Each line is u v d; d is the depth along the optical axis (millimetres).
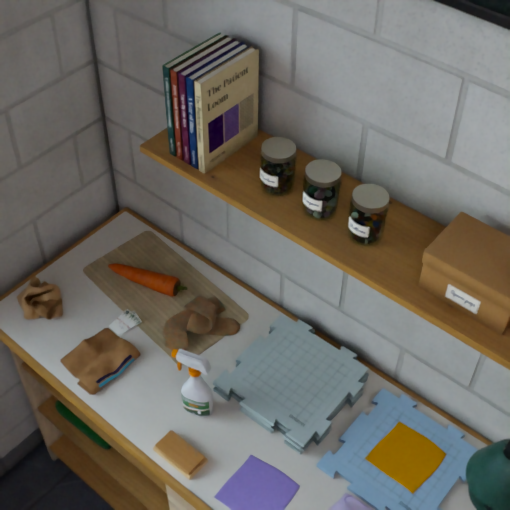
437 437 1905
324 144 1730
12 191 2163
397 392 2018
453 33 1338
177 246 2404
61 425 2538
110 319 2193
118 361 2066
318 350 2057
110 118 2298
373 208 1487
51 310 2211
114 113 2266
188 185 2211
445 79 1406
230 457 1881
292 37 1613
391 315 1908
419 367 1947
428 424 1932
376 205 1492
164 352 2111
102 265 2341
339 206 1654
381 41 1461
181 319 2183
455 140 1474
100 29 2074
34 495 2735
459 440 1898
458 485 1822
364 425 1932
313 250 1572
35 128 2118
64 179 2313
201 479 1838
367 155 1657
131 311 2211
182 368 2073
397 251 1558
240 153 1784
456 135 1465
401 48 1438
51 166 2242
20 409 2682
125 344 2099
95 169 2404
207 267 2340
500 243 1433
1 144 2046
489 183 1474
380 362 2052
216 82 1598
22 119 2063
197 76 1585
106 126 2345
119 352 2083
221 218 2189
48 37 1996
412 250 1560
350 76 1563
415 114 1503
